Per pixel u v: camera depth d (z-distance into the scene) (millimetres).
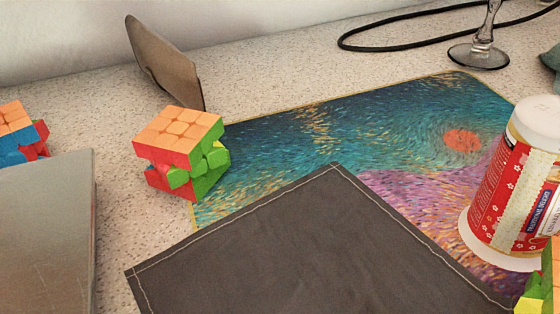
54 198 321
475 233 309
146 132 354
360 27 604
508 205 273
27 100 520
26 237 293
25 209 314
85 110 495
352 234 329
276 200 361
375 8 656
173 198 376
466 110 444
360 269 304
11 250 285
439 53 547
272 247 324
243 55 576
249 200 365
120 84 536
